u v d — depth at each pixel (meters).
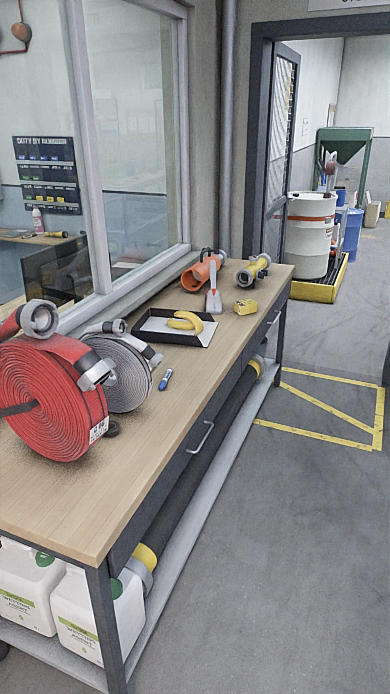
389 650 1.605
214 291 2.109
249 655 1.595
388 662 1.570
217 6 2.455
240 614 1.725
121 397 1.378
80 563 1.050
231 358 1.732
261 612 1.731
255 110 2.674
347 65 7.141
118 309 1.988
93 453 1.258
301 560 1.928
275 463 2.458
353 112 7.392
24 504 1.097
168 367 1.674
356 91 7.248
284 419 2.806
